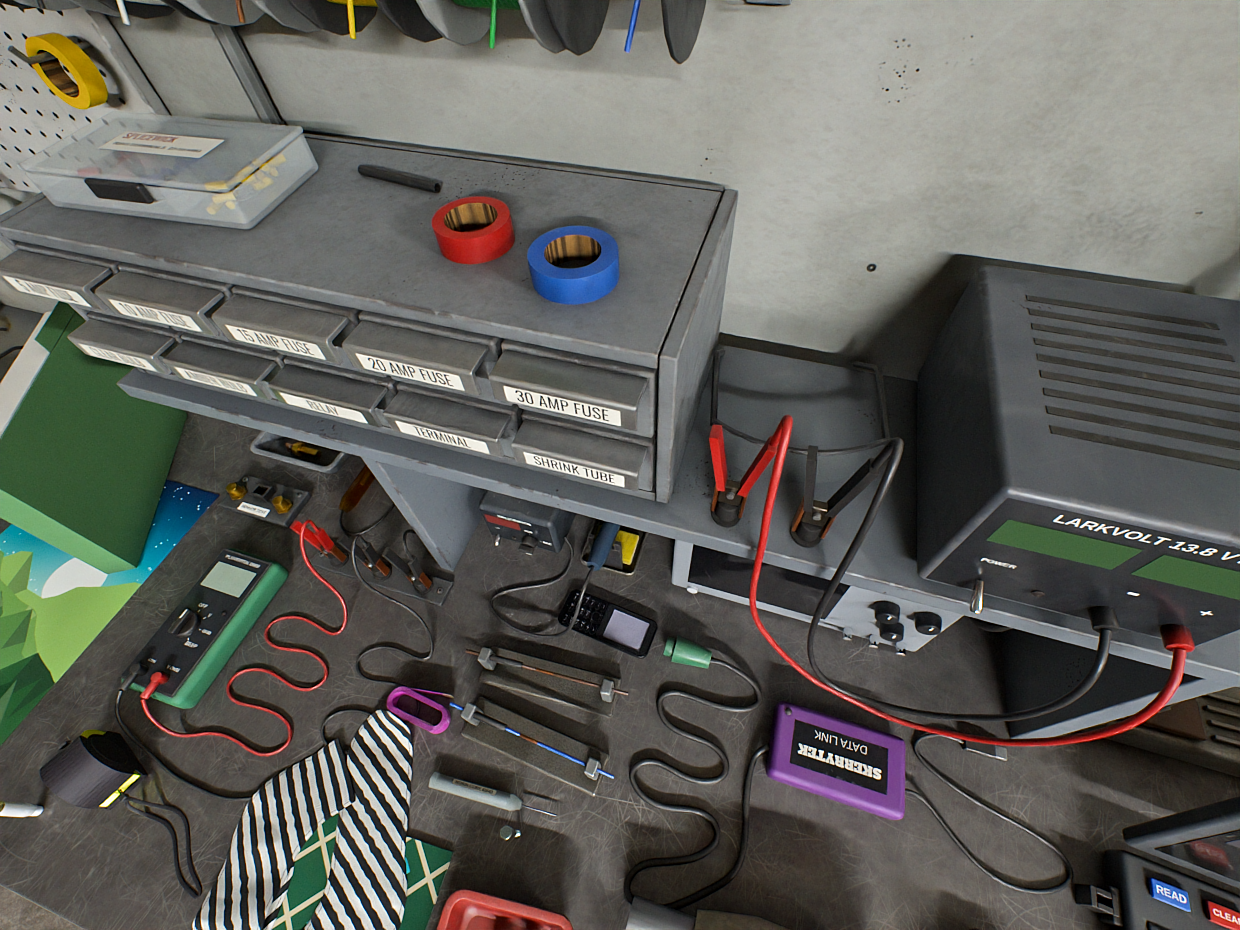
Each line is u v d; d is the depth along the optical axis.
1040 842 0.554
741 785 0.590
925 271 0.480
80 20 0.516
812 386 0.524
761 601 0.671
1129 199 0.394
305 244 0.400
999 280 0.406
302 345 0.375
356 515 0.806
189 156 0.413
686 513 0.446
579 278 0.335
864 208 0.454
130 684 0.623
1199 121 0.350
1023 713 0.409
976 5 0.339
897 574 0.410
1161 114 0.353
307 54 0.494
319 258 0.389
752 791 0.587
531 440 0.398
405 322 0.368
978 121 0.384
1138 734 0.571
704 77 0.414
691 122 0.442
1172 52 0.329
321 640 0.697
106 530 0.724
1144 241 0.411
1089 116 0.364
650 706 0.640
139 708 0.655
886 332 0.540
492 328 0.345
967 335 0.408
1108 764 0.592
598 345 0.329
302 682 0.667
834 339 0.565
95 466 0.727
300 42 0.488
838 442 0.484
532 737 0.613
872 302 0.519
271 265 0.385
